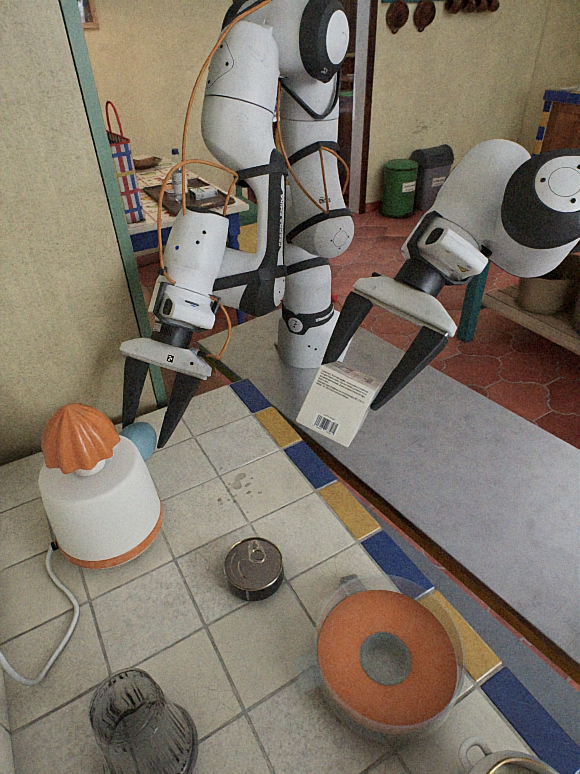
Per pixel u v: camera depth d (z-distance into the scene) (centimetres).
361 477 91.8
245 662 57.0
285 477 79.1
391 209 428.4
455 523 83.1
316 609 61.7
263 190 77.2
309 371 118.8
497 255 64.3
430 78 409.6
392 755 49.6
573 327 236.4
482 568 76.4
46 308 77.7
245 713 53.0
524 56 447.1
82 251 76.1
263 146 75.7
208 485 78.3
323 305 112.8
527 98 474.6
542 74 455.4
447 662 53.4
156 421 90.8
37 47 61.2
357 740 50.6
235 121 73.9
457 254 57.0
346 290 326.4
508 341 272.4
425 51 394.7
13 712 53.6
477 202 61.1
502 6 409.3
